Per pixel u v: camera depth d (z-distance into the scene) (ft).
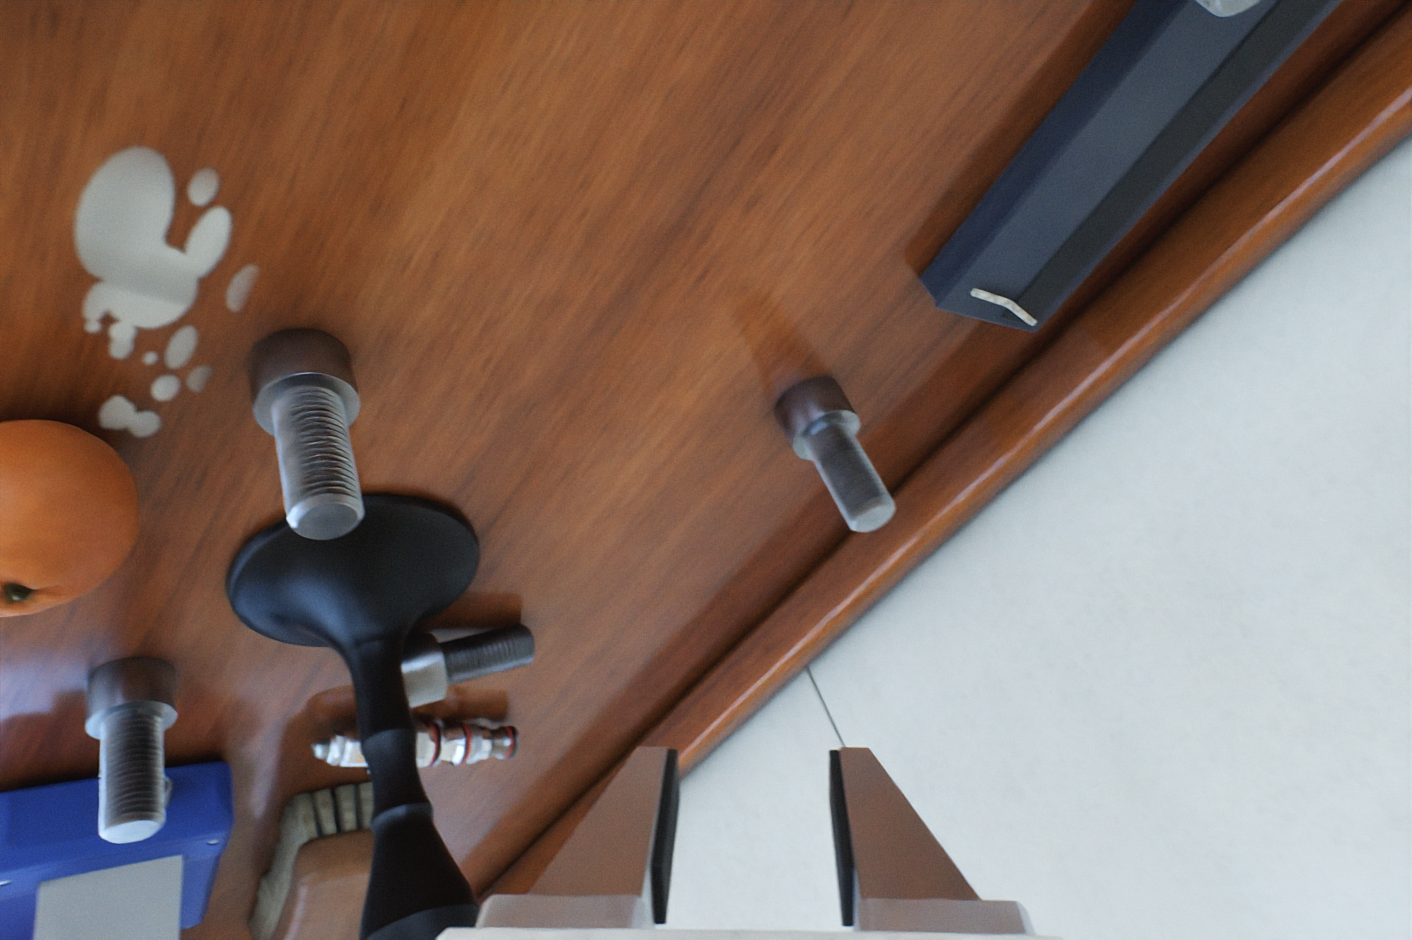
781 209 1.144
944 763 1.611
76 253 0.906
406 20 0.850
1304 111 1.292
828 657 1.822
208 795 1.538
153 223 0.906
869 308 1.324
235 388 1.073
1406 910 1.159
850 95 1.061
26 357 0.966
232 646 1.399
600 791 2.142
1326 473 1.272
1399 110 1.223
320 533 0.961
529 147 0.976
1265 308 1.356
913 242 1.259
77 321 0.955
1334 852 1.209
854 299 1.301
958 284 1.266
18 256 0.892
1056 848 1.454
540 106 0.949
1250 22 1.108
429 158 0.950
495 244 1.046
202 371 1.043
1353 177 1.275
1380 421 1.239
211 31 0.808
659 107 0.992
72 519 0.950
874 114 1.090
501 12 0.872
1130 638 1.420
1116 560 1.452
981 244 1.239
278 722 1.580
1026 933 0.475
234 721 1.537
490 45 0.890
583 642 1.722
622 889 0.525
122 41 0.794
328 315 1.043
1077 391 1.462
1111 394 1.497
